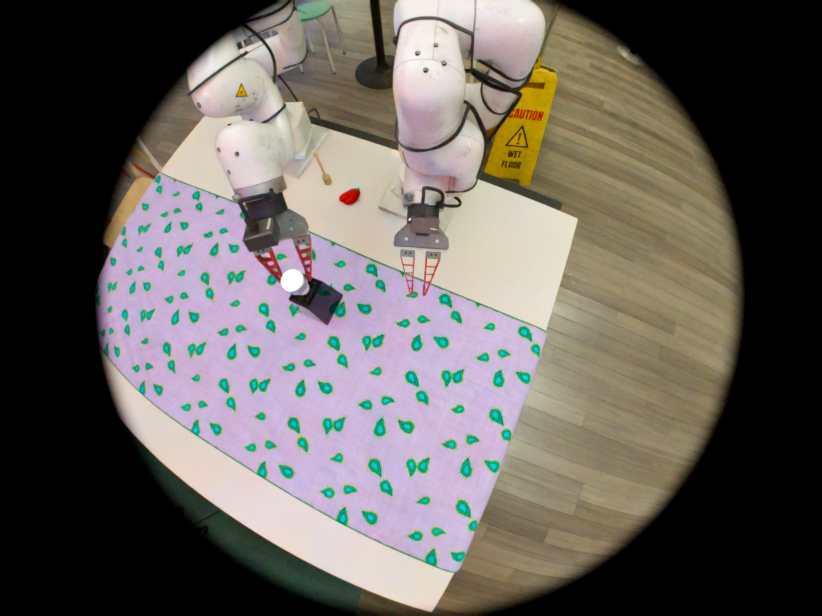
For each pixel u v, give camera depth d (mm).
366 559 500
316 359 610
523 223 706
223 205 720
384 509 528
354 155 763
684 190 1722
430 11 241
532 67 326
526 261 677
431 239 502
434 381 599
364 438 567
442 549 502
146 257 679
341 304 645
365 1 2335
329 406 584
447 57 247
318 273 664
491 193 730
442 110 274
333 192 729
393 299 649
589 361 1406
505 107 402
